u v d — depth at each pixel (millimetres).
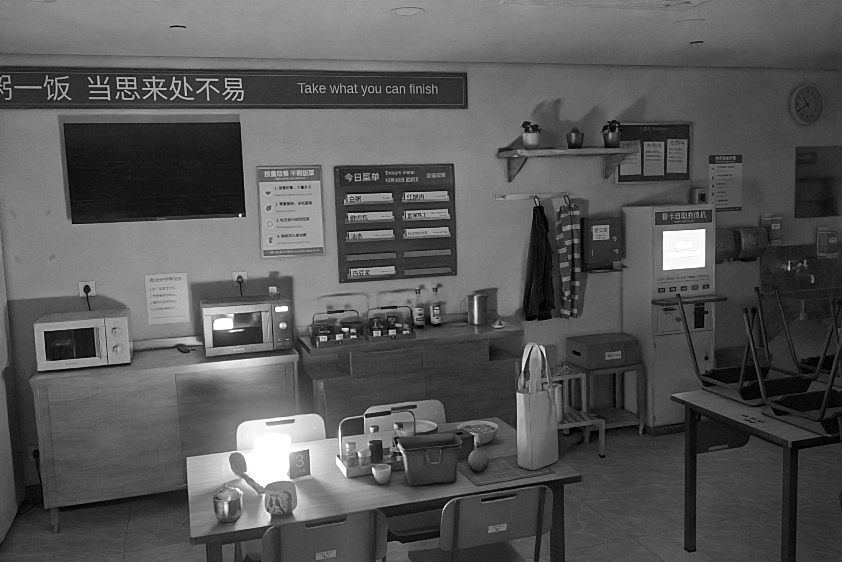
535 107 5248
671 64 5489
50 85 4326
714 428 3827
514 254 5305
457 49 4619
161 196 4492
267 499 2381
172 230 4608
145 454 4173
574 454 5023
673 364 5358
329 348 4497
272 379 4369
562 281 5321
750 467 4687
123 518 4255
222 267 4717
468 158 5136
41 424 4011
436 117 5041
